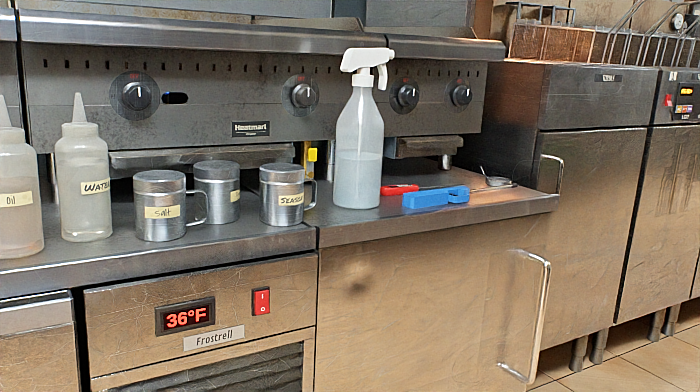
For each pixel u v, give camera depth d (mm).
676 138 1626
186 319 780
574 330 1588
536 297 1235
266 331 858
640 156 1553
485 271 1127
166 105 955
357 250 947
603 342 1781
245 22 1620
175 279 762
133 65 913
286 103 1068
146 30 866
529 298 1223
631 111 1482
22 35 785
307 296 882
